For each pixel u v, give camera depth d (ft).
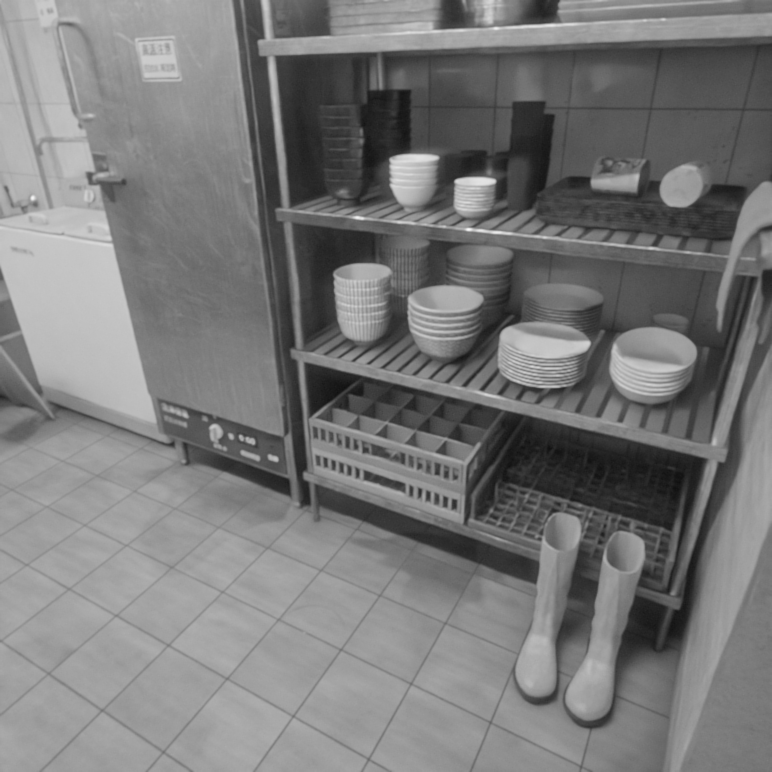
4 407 8.704
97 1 4.675
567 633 5.043
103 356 7.476
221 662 4.863
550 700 4.474
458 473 5.379
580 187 4.626
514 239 3.950
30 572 5.791
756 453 3.341
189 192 5.053
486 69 5.247
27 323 8.042
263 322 5.277
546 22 4.344
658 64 4.624
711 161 4.722
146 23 4.535
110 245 6.499
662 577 4.656
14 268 7.623
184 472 7.193
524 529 5.157
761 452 3.173
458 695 4.565
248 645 5.002
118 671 4.809
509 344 4.661
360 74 5.610
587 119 5.025
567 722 4.360
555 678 4.562
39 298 7.633
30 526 6.385
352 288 5.051
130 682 4.720
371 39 3.854
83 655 4.949
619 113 4.892
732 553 3.320
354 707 4.496
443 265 6.266
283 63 4.677
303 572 5.718
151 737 4.324
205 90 4.530
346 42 3.943
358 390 6.921
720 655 2.901
